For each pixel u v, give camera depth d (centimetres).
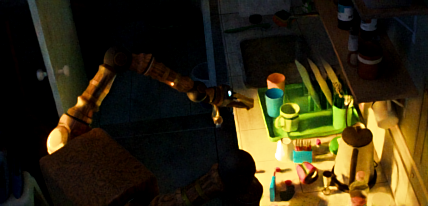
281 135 259.3
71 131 194.4
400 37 203.5
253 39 320.8
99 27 503.2
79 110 196.9
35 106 371.5
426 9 172.5
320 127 261.3
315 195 232.1
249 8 337.0
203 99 214.3
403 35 200.0
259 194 159.0
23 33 340.2
